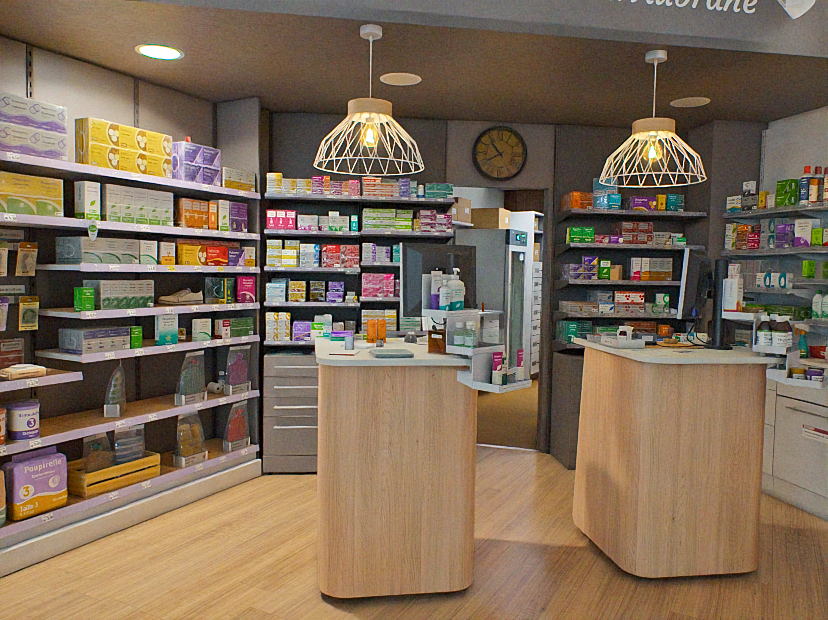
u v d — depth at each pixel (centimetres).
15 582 280.6
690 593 281.7
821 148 414.9
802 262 429.1
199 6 275.8
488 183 480.6
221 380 427.0
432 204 455.8
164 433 409.3
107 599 267.8
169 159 359.1
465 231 766.9
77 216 318.7
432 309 268.3
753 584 291.0
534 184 484.6
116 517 334.0
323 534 268.1
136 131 339.5
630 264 482.0
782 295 445.5
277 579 287.6
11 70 318.3
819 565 311.4
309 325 434.0
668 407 284.1
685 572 290.1
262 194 452.8
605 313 459.7
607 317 460.2
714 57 328.3
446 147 473.2
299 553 314.2
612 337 318.5
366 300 435.7
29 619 251.7
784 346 276.6
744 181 465.3
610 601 273.6
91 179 341.5
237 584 282.4
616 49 319.2
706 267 317.0
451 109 443.9
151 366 398.5
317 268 432.5
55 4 276.4
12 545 291.6
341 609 263.2
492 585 285.7
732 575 299.4
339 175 464.9
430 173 472.3
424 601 270.8
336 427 262.0
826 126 411.3
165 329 361.1
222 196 412.7
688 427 286.2
